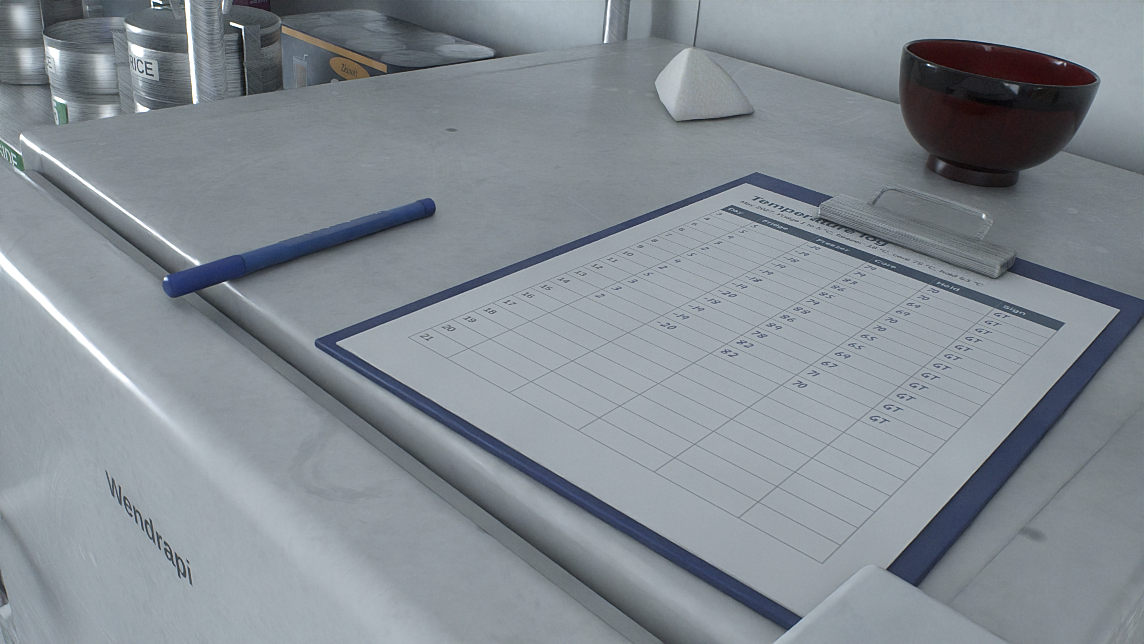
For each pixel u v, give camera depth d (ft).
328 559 0.964
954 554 1.008
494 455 1.098
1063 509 1.090
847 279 1.556
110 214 1.671
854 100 2.620
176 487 1.179
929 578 0.973
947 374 1.311
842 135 2.318
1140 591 0.995
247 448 1.094
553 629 0.894
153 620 1.418
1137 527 1.070
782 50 2.953
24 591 2.072
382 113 2.183
